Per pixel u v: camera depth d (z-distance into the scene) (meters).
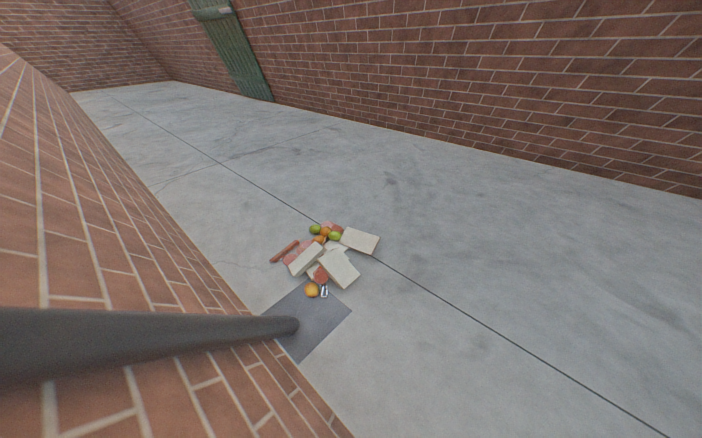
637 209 0.979
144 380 0.248
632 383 0.506
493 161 1.377
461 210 1.012
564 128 1.125
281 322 0.507
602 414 0.468
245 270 0.789
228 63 2.679
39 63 3.537
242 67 2.551
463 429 0.457
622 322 0.610
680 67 0.778
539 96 1.087
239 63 2.523
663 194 1.058
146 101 3.137
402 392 0.507
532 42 0.956
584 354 0.554
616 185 1.129
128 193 0.879
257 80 2.532
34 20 3.283
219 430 0.258
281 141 1.759
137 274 0.423
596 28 0.824
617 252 0.798
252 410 0.321
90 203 0.554
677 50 0.755
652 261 0.763
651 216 0.940
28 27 3.285
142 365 0.262
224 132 1.975
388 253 0.828
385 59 1.430
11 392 0.167
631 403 0.480
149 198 1.059
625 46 0.815
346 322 0.635
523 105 1.158
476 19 1.010
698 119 0.842
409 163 1.392
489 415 0.472
